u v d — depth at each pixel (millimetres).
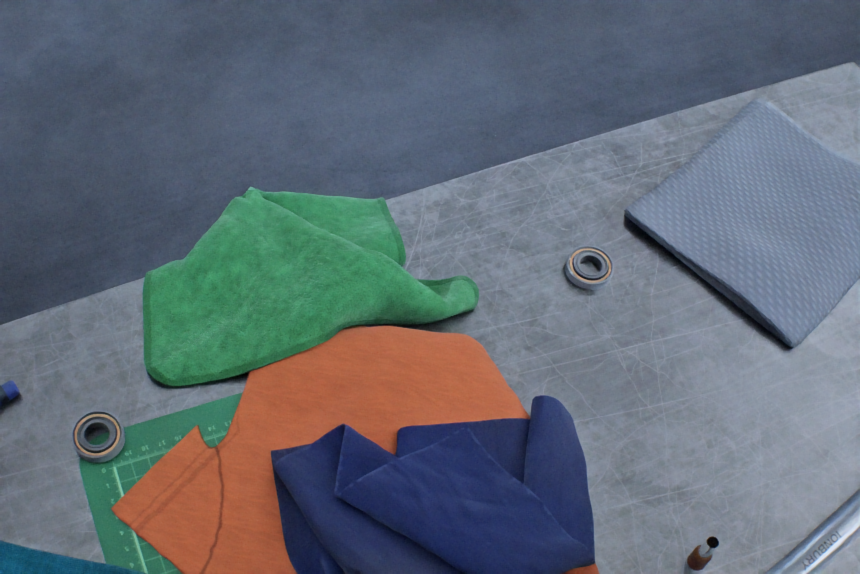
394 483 573
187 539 570
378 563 547
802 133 780
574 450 606
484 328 667
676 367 661
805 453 631
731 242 704
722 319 684
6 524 569
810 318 679
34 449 597
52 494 582
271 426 613
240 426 612
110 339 643
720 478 619
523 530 562
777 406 649
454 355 626
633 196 737
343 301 632
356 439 589
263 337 631
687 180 743
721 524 602
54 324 646
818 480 621
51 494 582
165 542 567
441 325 666
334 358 630
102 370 630
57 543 566
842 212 724
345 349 632
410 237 703
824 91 817
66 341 640
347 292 634
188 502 582
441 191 727
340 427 599
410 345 628
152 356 635
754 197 737
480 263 695
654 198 730
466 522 566
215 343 635
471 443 604
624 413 640
